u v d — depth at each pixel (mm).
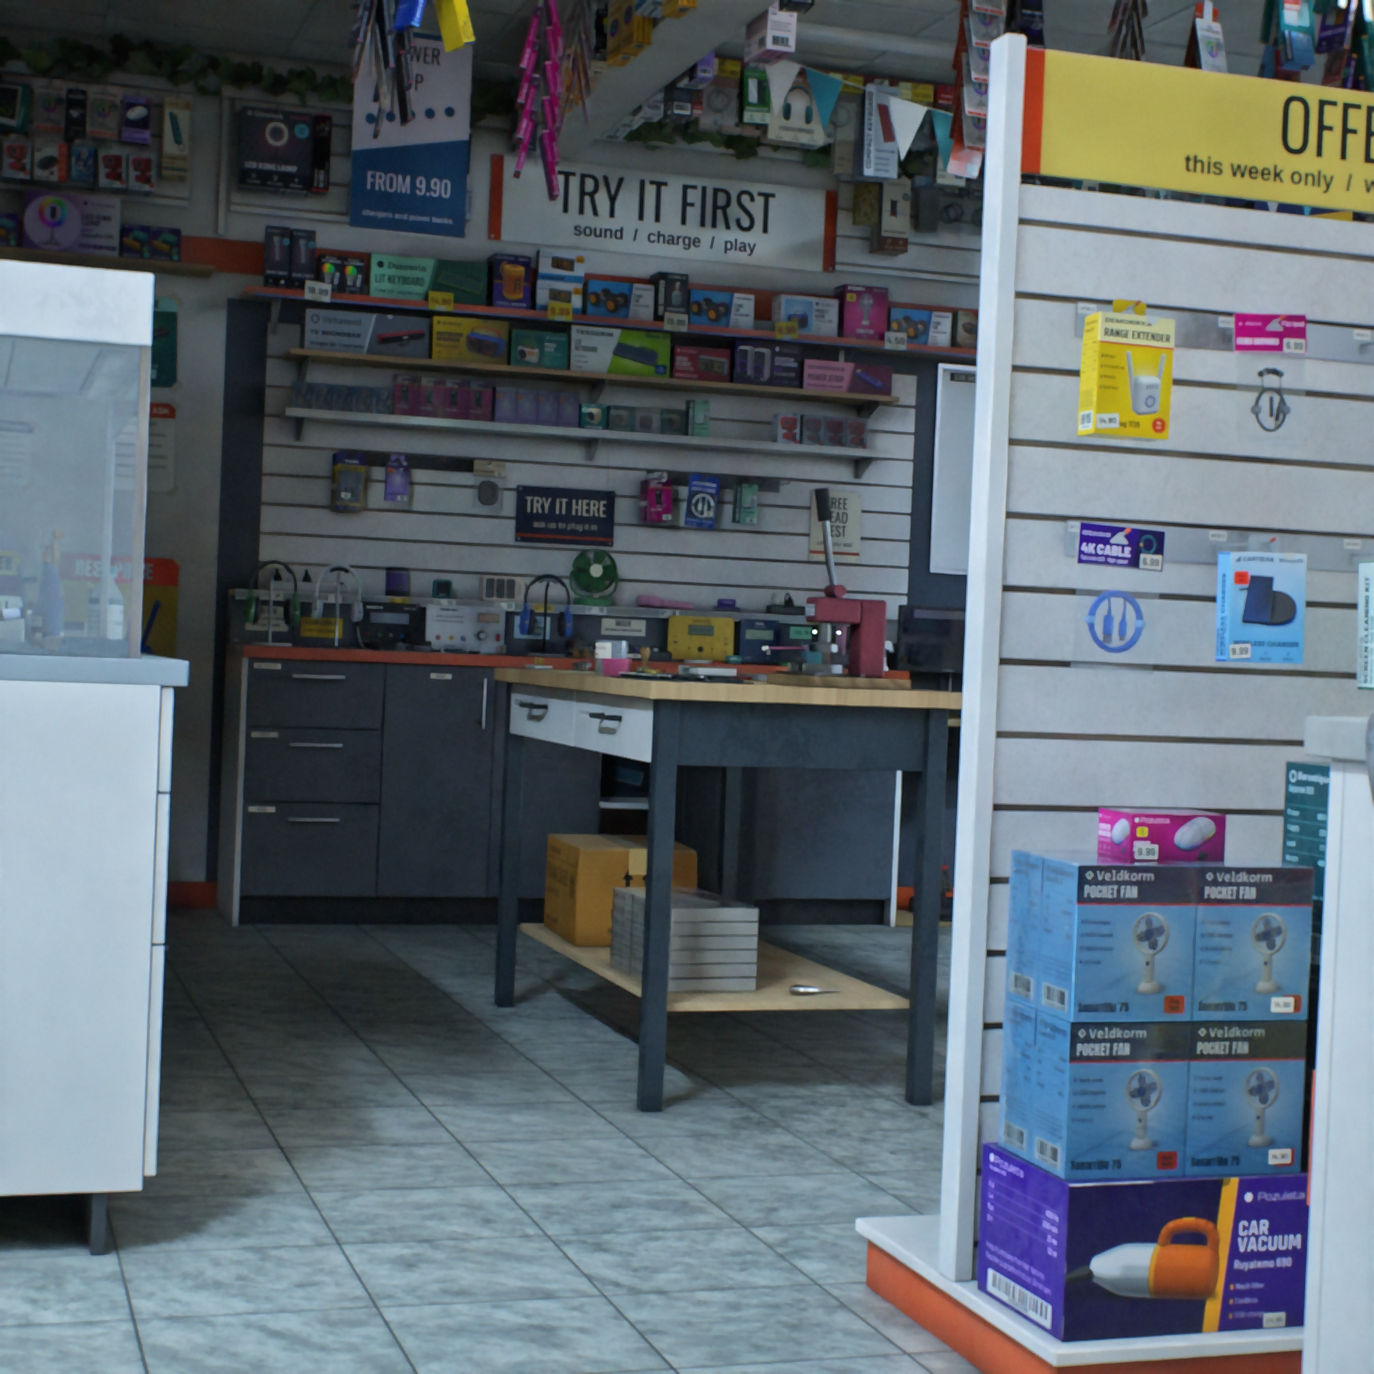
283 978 6150
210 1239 3494
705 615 7999
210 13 7109
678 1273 3411
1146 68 3120
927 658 8265
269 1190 3815
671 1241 3593
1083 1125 2831
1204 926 2872
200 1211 3659
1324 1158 1633
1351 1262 1598
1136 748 3130
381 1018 5572
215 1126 4288
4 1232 3485
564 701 5291
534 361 7731
